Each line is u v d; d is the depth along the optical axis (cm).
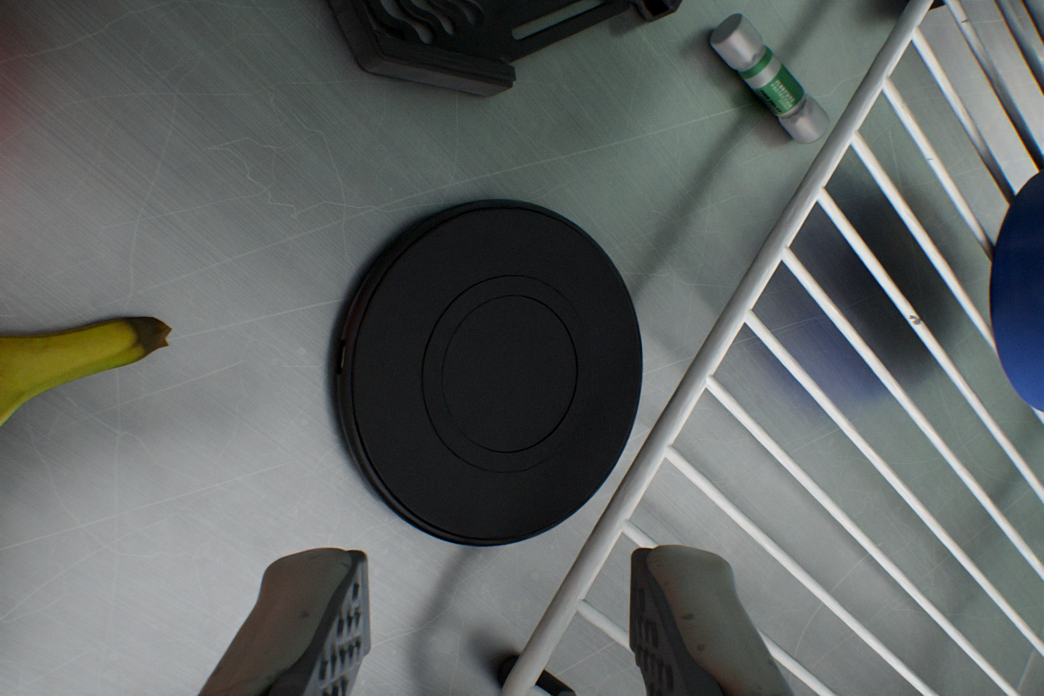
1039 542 40.6
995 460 38.2
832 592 32.4
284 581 10.6
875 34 32.1
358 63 21.3
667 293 27.2
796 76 29.9
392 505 21.6
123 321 17.8
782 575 30.8
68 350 17.0
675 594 10.3
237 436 20.1
